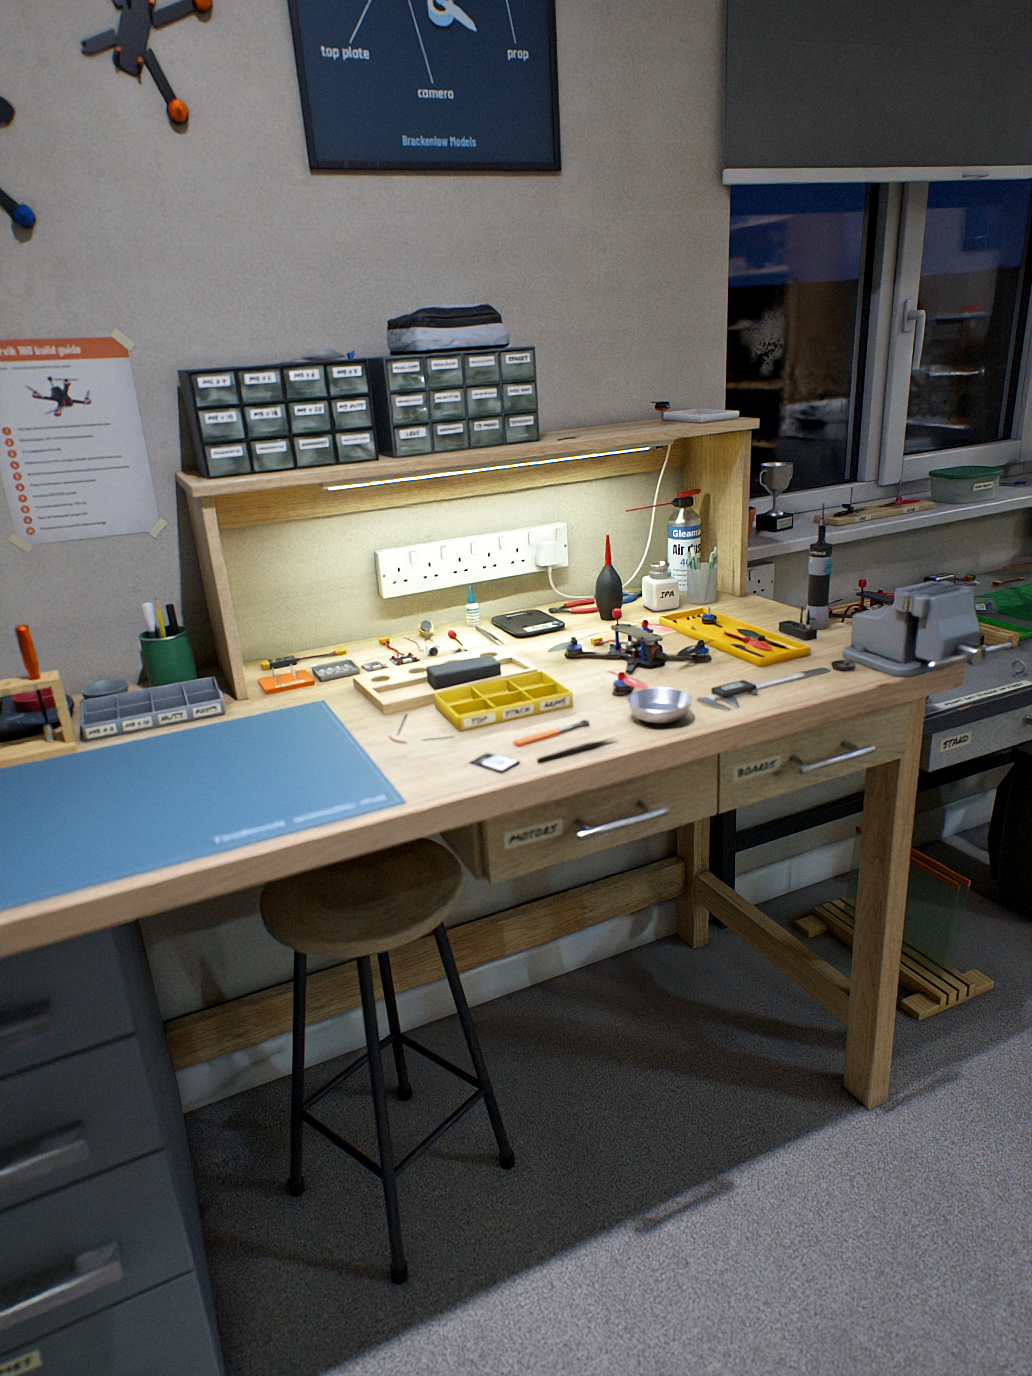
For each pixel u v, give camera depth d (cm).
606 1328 141.7
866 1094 176.3
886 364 229.3
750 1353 137.2
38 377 140.0
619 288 175.0
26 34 128.1
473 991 209.1
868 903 164.4
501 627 173.5
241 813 110.5
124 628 155.7
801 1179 163.5
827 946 222.5
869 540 220.9
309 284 152.0
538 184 162.9
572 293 171.4
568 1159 170.2
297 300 151.9
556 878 211.4
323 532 165.0
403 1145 175.6
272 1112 185.4
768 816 234.5
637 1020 202.8
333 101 145.3
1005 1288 144.1
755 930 198.9
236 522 156.7
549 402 175.8
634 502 190.3
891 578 227.7
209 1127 183.0
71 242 136.9
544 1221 158.9
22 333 137.7
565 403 177.3
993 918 228.9
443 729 131.0
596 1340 140.2
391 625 175.8
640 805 126.0
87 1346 115.5
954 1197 158.7
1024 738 175.5
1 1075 100.6
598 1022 203.0
